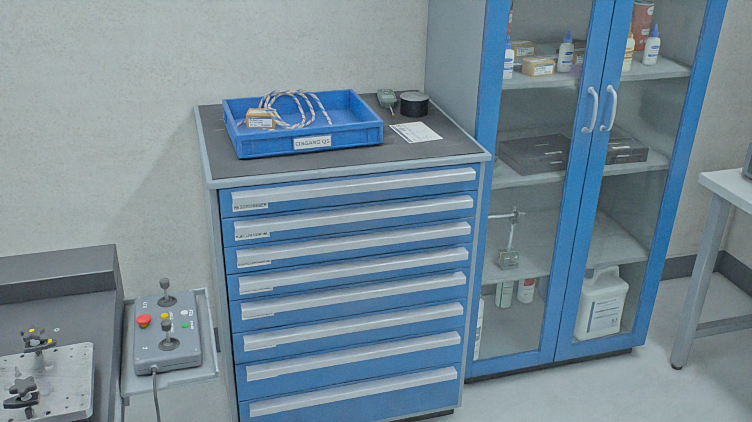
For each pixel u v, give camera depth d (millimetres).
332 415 2206
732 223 3172
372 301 2049
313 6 2217
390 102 2238
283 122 2016
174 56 2166
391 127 2089
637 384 2588
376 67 2367
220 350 2704
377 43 2330
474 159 1923
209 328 1684
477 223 2054
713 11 2091
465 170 1915
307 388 2128
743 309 3026
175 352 1534
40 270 1635
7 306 1600
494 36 1929
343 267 1940
